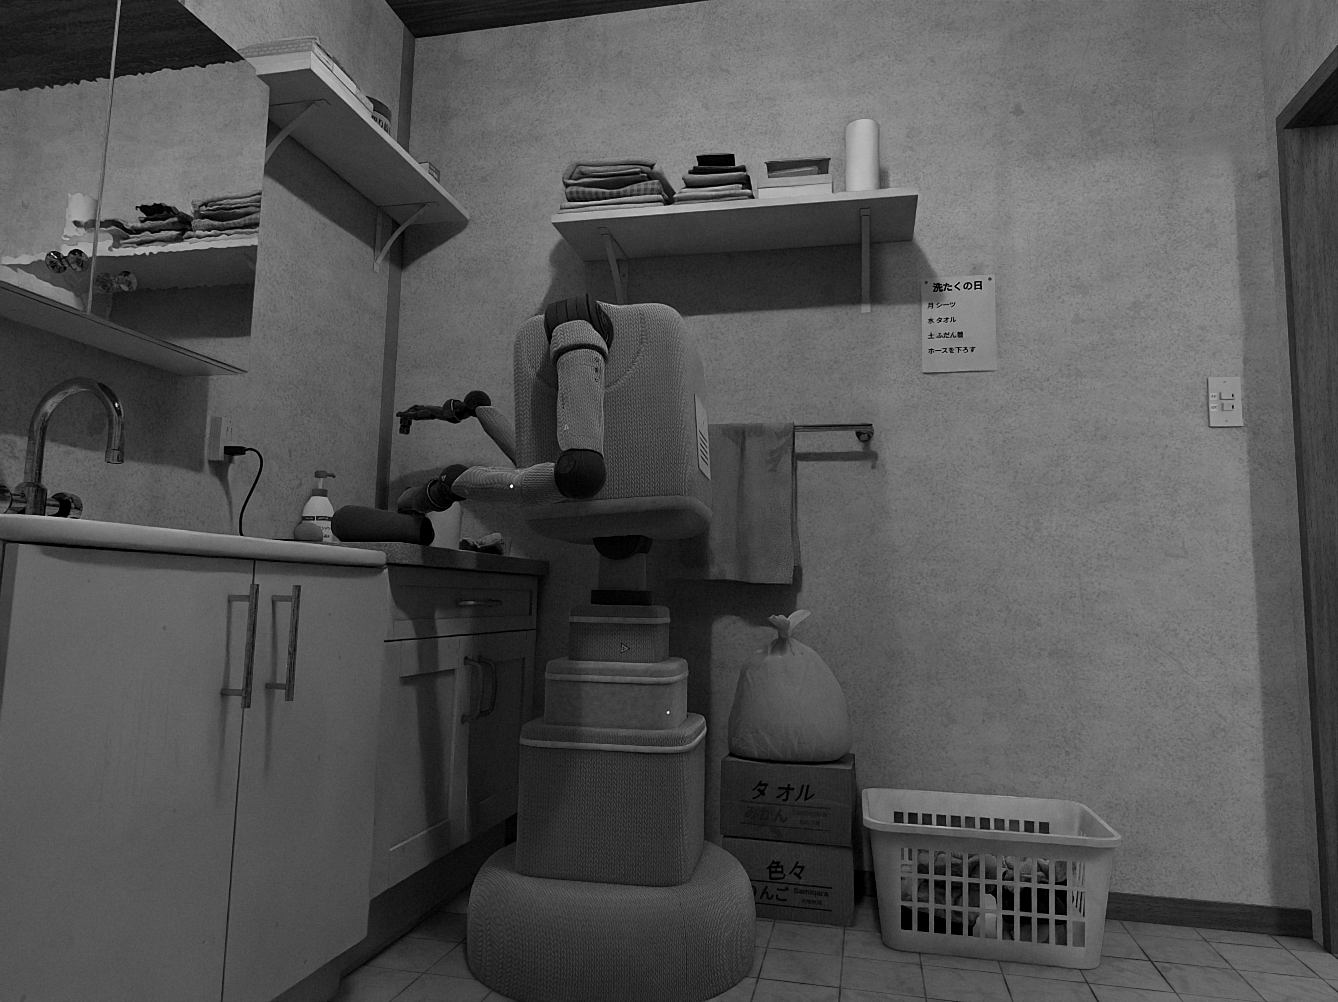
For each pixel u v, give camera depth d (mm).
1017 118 2293
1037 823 2064
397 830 1715
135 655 1071
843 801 1968
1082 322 2200
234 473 1945
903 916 1894
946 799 2115
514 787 2260
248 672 1205
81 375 1568
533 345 1755
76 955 991
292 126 1990
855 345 2319
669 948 1541
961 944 1791
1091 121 2251
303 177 2186
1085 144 2248
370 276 2479
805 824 1981
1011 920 1814
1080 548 2141
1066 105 2270
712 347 2404
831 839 1966
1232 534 2072
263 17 2043
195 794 1166
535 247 2557
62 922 973
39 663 947
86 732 1004
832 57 2424
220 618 1212
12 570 923
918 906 1808
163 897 1113
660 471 1673
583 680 1727
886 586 2231
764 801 2009
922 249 2309
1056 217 2243
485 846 2242
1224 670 2043
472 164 2634
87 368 1580
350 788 1514
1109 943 1884
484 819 2084
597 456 1535
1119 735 2076
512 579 2252
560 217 2250
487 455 2515
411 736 1768
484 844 2236
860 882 2156
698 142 2482
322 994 1518
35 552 943
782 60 2455
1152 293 2172
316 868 1421
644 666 1717
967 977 1696
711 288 2424
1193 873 2010
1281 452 2069
